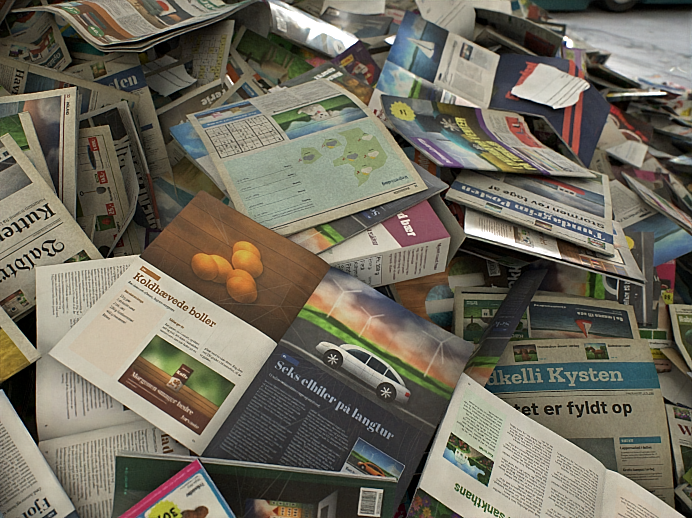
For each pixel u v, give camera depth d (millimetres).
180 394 560
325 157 780
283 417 562
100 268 638
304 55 1264
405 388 597
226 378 574
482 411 607
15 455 509
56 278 620
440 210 769
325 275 657
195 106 1014
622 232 898
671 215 1073
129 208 773
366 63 1287
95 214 703
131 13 943
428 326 636
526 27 1509
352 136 809
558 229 831
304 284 642
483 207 848
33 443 516
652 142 2118
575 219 875
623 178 1527
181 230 659
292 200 727
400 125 1006
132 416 572
